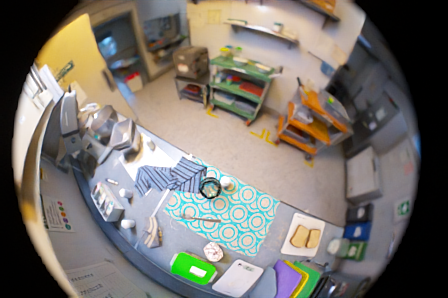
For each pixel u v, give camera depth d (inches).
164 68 101.38
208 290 11.77
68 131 10.10
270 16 24.15
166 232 16.99
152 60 80.92
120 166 21.78
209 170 22.45
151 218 17.70
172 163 22.80
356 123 51.83
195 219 18.44
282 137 61.06
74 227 6.09
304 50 30.66
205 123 72.44
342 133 34.86
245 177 58.54
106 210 14.48
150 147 23.06
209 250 13.45
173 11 51.09
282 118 67.84
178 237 16.80
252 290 11.27
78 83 17.16
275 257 14.98
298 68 40.86
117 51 107.86
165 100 82.24
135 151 22.47
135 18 32.81
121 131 21.89
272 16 23.69
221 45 50.58
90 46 11.97
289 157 64.43
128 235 15.50
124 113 49.67
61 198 6.79
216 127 71.34
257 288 10.90
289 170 60.74
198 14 34.06
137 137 23.13
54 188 5.91
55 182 6.89
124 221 14.43
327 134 47.04
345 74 57.37
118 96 40.81
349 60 39.73
